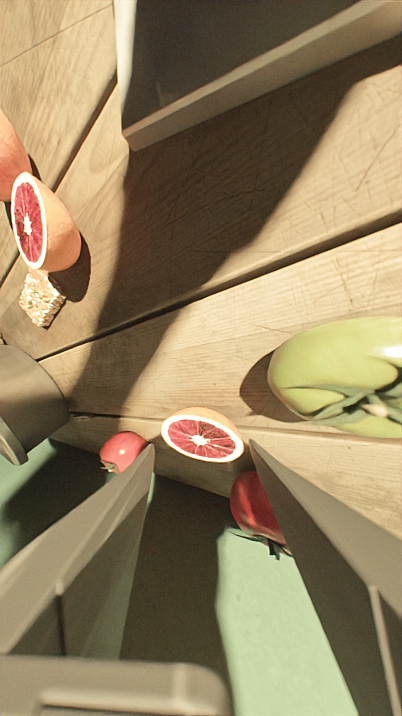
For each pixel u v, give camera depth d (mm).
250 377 117
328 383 54
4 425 202
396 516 111
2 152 102
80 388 254
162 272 115
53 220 100
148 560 166
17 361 258
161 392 170
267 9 51
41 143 116
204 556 159
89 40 82
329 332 58
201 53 61
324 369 54
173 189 91
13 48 99
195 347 128
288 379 64
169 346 139
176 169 87
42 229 104
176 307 139
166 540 179
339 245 85
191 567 153
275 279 87
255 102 66
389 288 71
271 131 68
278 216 77
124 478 73
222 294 103
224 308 106
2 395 216
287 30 51
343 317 81
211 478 193
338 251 73
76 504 254
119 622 54
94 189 112
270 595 127
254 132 70
